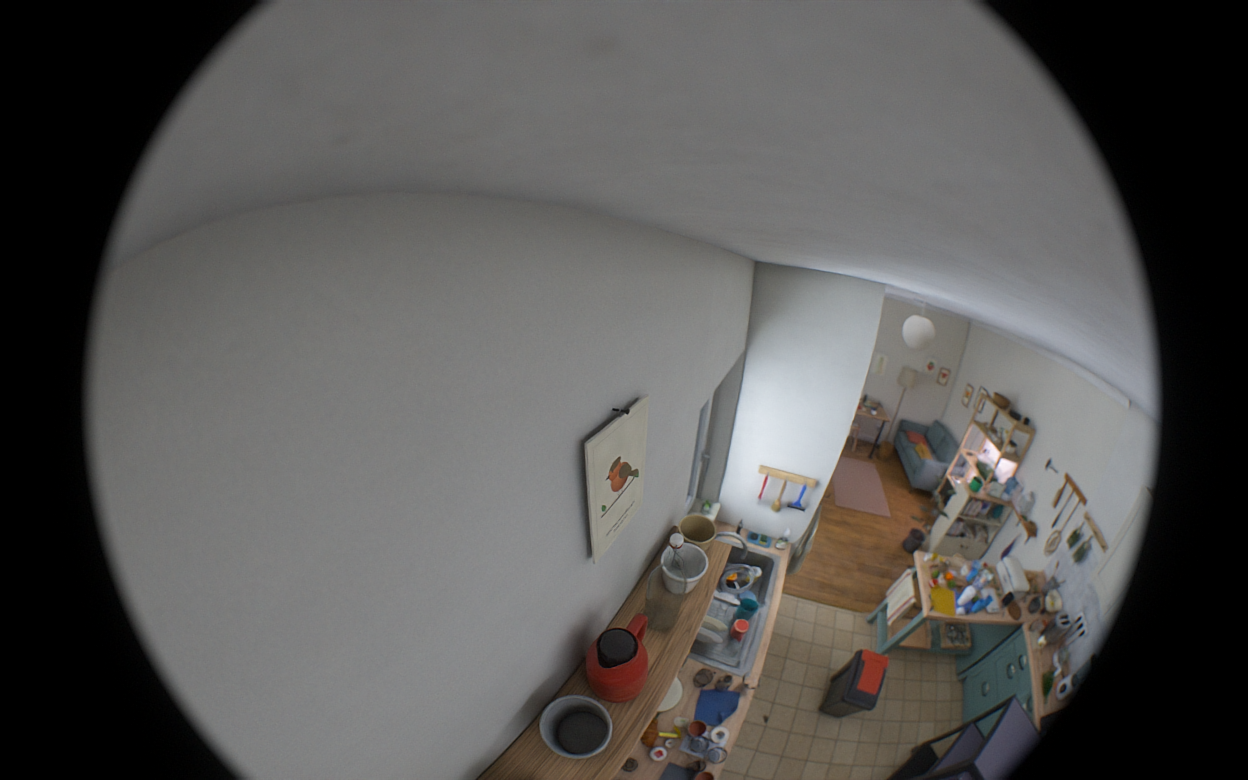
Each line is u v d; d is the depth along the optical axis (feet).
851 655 5.097
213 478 0.198
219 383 0.209
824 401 4.645
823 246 1.176
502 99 0.193
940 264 0.684
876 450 13.924
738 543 6.025
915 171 0.204
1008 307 0.851
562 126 0.273
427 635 0.646
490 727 0.944
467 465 0.730
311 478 0.381
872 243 0.772
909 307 11.342
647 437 1.808
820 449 4.948
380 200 0.384
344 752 0.269
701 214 0.875
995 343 7.236
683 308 1.864
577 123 0.267
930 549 7.058
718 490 6.349
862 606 6.376
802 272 4.120
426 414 0.601
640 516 2.059
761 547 5.879
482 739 0.890
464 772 0.752
